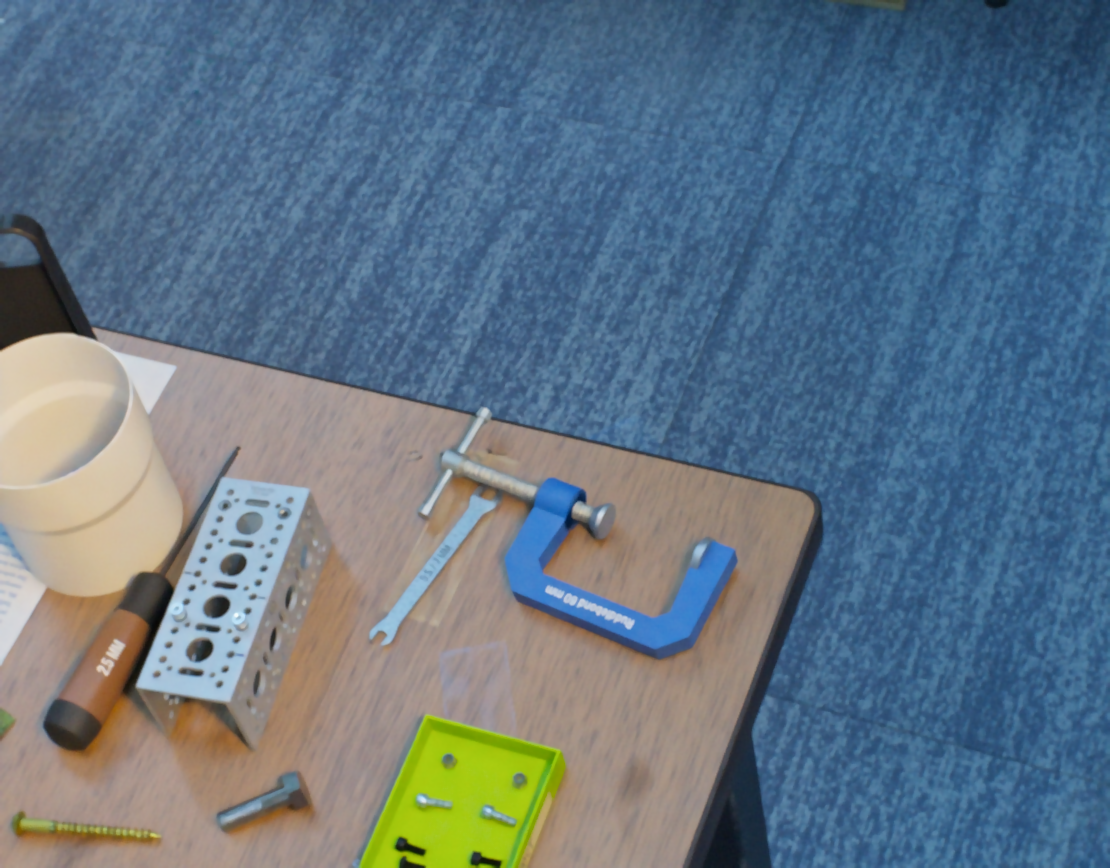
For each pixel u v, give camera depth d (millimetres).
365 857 952
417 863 956
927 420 1977
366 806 985
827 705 1817
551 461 1087
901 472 1947
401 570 1061
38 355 1061
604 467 1079
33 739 1035
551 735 993
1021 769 1755
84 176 2342
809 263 2111
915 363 2018
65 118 2403
